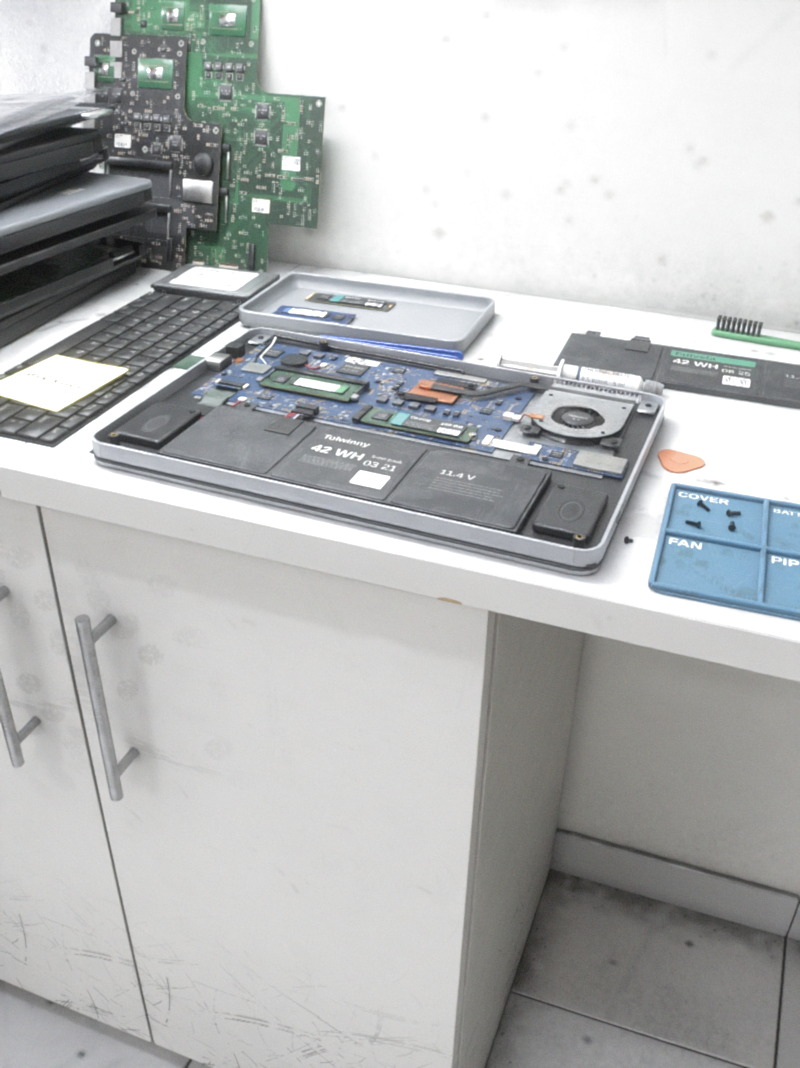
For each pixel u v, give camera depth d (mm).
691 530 588
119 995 999
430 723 651
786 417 725
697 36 786
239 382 730
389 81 891
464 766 660
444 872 720
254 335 811
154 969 945
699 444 686
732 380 763
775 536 583
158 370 775
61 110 852
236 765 744
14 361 793
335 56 897
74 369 767
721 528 590
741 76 789
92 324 852
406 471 616
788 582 544
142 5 930
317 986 857
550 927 1232
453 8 841
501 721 700
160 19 928
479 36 845
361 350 785
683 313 901
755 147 811
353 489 596
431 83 879
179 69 931
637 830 1233
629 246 888
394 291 915
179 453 631
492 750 689
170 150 955
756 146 811
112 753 741
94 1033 1103
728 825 1177
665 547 572
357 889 767
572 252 910
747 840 1178
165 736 758
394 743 672
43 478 639
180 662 709
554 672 922
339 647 646
